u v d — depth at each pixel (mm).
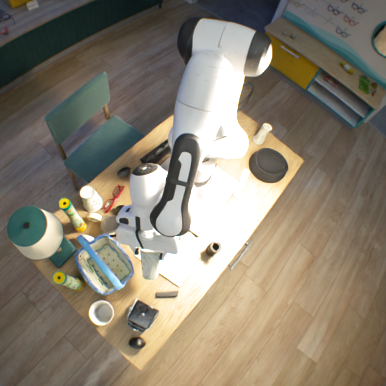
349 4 1965
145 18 2798
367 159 2446
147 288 965
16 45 1859
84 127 2073
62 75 2267
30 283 1543
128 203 1089
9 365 1319
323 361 1612
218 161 1241
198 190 1067
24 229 660
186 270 1008
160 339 896
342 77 2192
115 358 1453
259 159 1223
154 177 670
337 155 2389
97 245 935
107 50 2483
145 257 842
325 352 1640
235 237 1102
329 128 2520
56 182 1848
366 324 1761
